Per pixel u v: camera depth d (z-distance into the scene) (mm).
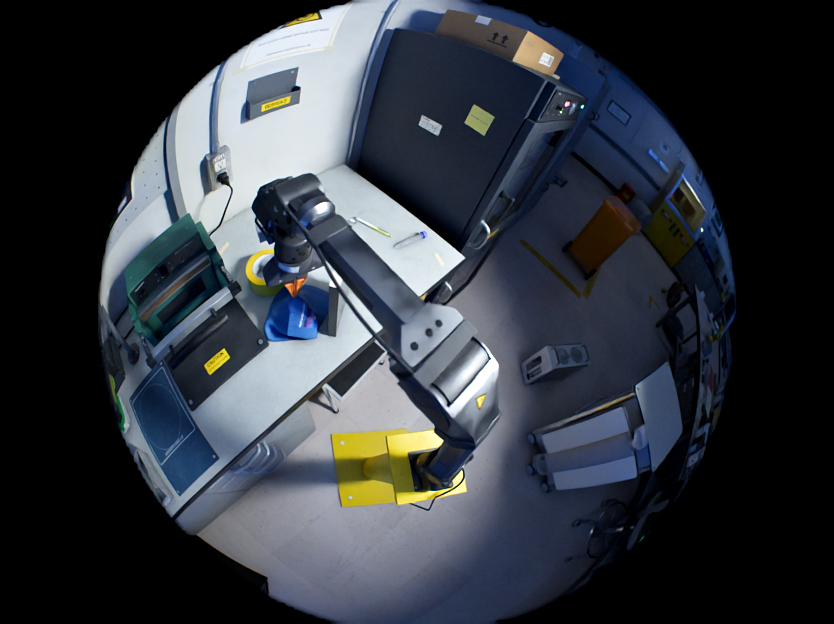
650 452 806
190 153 485
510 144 673
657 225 3501
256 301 695
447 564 1160
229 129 544
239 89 449
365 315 761
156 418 455
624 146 3547
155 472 358
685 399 1393
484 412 312
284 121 684
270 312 667
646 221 3413
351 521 1195
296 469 1257
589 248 2389
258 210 371
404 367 266
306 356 668
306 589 863
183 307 544
